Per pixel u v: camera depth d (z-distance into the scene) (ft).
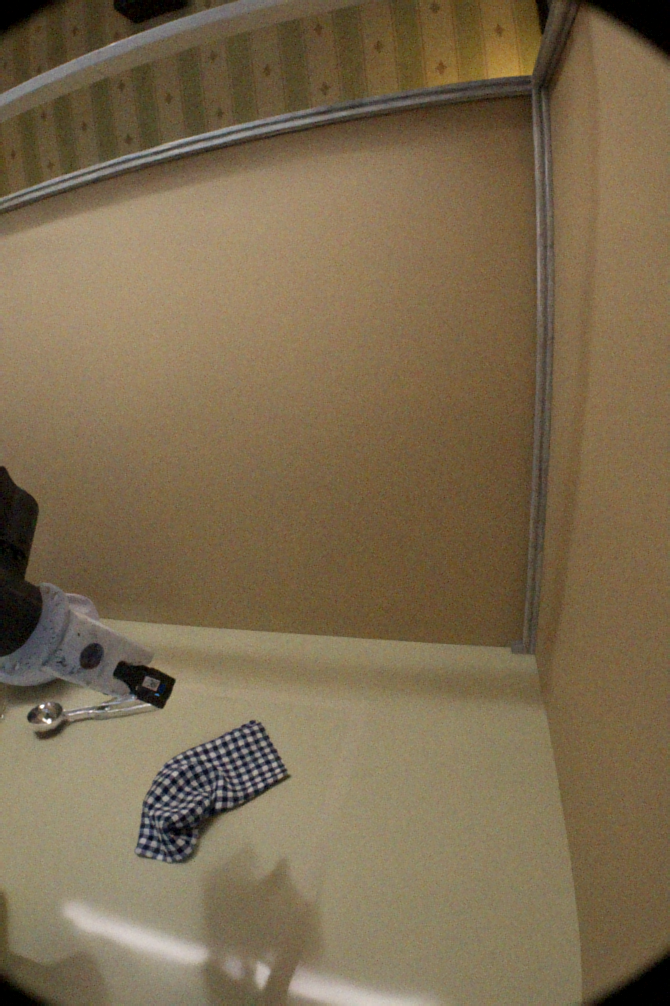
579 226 1.623
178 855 1.834
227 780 2.172
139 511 3.254
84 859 1.863
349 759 2.273
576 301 1.749
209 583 3.319
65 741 2.519
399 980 1.375
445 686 2.668
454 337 2.390
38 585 1.266
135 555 3.398
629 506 1.254
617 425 1.343
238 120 3.615
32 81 1.534
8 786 2.235
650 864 0.956
